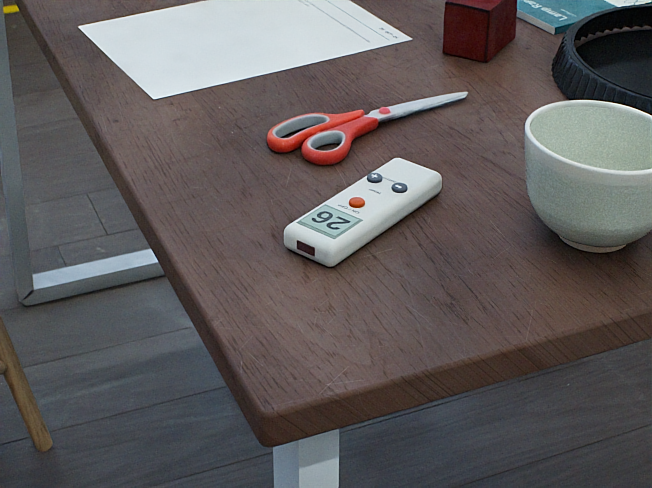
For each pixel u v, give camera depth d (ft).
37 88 10.243
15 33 11.279
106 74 4.010
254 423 2.601
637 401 6.771
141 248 8.102
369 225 3.093
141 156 3.520
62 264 7.931
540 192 3.021
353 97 3.866
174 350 7.153
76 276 7.624
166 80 3.965
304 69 4.049
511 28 4.231
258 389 2.619
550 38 4.297
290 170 3.453
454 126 3.696
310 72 4.028
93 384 6.877
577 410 6.705
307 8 4.515
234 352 2.730
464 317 2.850
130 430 6.545
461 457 6.378
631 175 2.879
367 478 6.241
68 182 8.861
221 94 3.880
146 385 6.874
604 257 3.074
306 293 2.930
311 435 2.619
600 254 3.086
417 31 4.339
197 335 7.280
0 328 6.017
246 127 3.681
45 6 4.537
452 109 3.797
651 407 6.727
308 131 3.575
